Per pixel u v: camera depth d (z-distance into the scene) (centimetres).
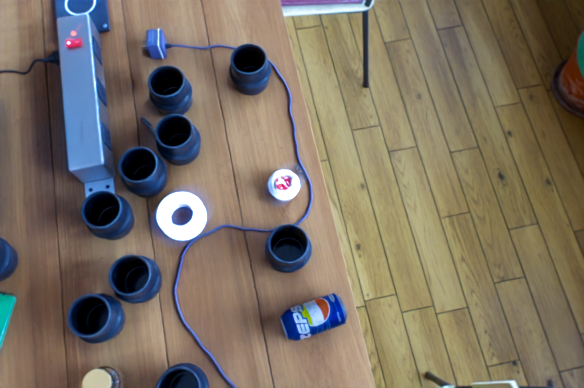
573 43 213.2
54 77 121.4
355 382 99.9
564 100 203.0
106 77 121.5
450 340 174.6
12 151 115.2
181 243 108.6
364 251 184.4
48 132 116.8
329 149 197.2
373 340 174.5
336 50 211.5
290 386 99.6
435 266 182.8
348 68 208.8
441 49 211.9
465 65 209.5
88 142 107.5
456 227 187.4
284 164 114.6
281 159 114.9
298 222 109.8
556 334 175.4
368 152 196.9
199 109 118.9
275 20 126.9
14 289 105.4
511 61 210.2
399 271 182.1
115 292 100.4
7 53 123.4
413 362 172.2
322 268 107.1
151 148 115.6
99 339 97.3
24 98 119.5
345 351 101.8
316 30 214.6
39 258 107.5
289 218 110.5
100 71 118.4
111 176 112.3
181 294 105.2
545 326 176.2
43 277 106.2
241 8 128.0
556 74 207.6
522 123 201.1
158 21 126.6
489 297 179.3
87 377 92.3
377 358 172.6
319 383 99.8
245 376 100.2
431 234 186.6
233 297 105.1
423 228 187.3
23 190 112.3
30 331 102.7
